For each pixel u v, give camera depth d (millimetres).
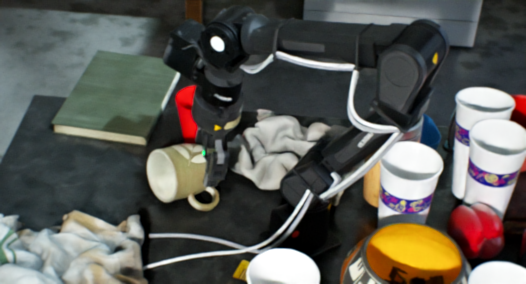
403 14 3192
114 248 1384
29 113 1659
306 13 3224
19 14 3350
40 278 1258
